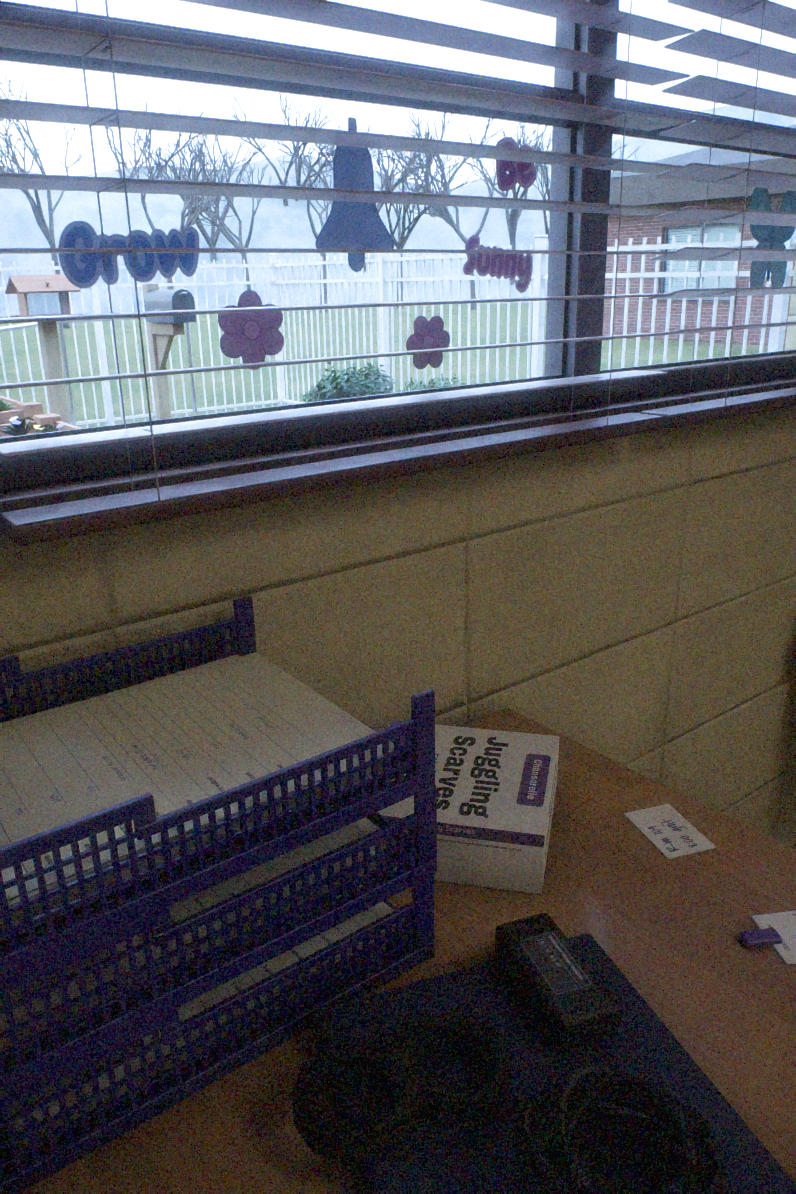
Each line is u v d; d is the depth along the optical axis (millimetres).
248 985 612
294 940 576
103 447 735
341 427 876
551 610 1101
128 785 573
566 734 1188
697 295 1077
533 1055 555
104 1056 508
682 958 664
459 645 1015
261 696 694
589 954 638
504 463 984
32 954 459
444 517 949
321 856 576
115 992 524
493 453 888
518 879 736
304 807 553
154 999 519
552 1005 560
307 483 761
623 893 736
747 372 1289
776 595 1451
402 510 911
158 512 683
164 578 765
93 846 466
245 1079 569
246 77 728
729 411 1126
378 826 690
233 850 526
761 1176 475
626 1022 578
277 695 695
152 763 599
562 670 1146
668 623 1272
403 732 588
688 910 715
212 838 514
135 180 608
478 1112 510
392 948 642
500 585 1031
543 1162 426
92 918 477
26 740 633
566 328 1049
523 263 987
